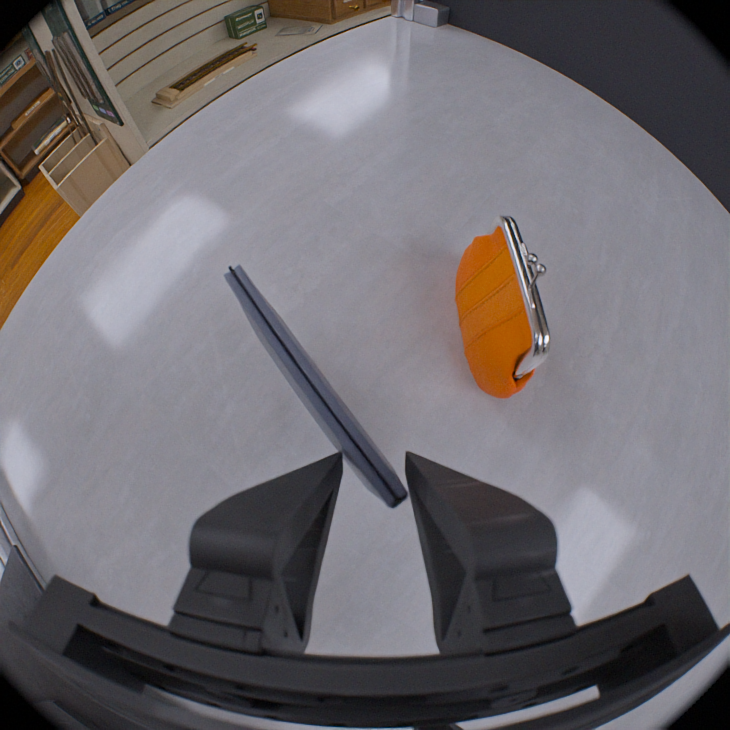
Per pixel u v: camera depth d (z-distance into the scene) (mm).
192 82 724
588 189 264
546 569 61
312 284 237
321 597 184
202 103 722
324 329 229
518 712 150
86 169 745
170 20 626
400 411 214
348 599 184
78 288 244
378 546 193
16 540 178
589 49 263
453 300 233
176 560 189
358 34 346
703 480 191
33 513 191
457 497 87
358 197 257
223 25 792
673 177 281
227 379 221
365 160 268
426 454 207
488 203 256
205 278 241
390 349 225
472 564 63
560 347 224
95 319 235
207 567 64
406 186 260
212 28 773
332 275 239
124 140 708
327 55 326
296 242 247
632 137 297
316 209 254
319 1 746
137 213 262
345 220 251
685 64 167
